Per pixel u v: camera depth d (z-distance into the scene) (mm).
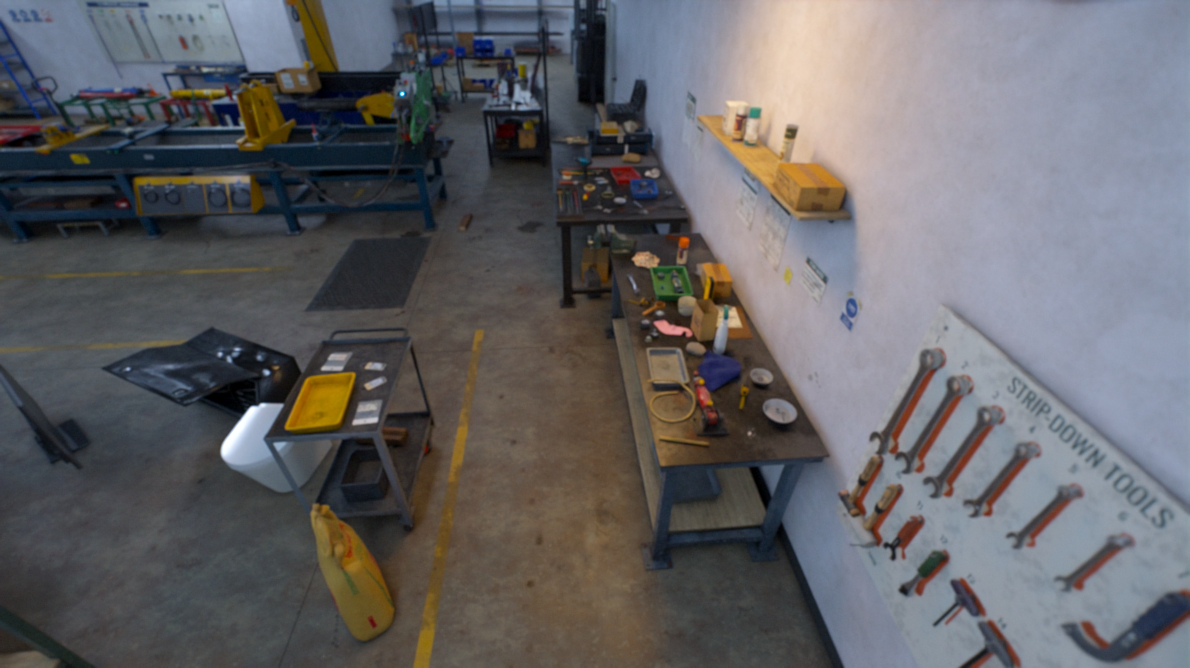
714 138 3608
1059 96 1156
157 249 5490
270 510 2889
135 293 4761
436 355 4042
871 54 1820
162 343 4141
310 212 5712
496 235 5835
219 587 2532
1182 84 931
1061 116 1153
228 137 5906
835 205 1997
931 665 1600
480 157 8179
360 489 2612
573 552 2696
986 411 1307
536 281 4996
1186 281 937
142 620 2402
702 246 3697
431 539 2751
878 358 1854
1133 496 1010
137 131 5823
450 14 13432
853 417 2029
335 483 2762
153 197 5364
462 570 2612
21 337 4194
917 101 1603
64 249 5474
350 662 2265
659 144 5450
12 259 5283
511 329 4337
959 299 1469
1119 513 1037
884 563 1816
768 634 2372
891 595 1784
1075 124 1123
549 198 6769
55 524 2807
